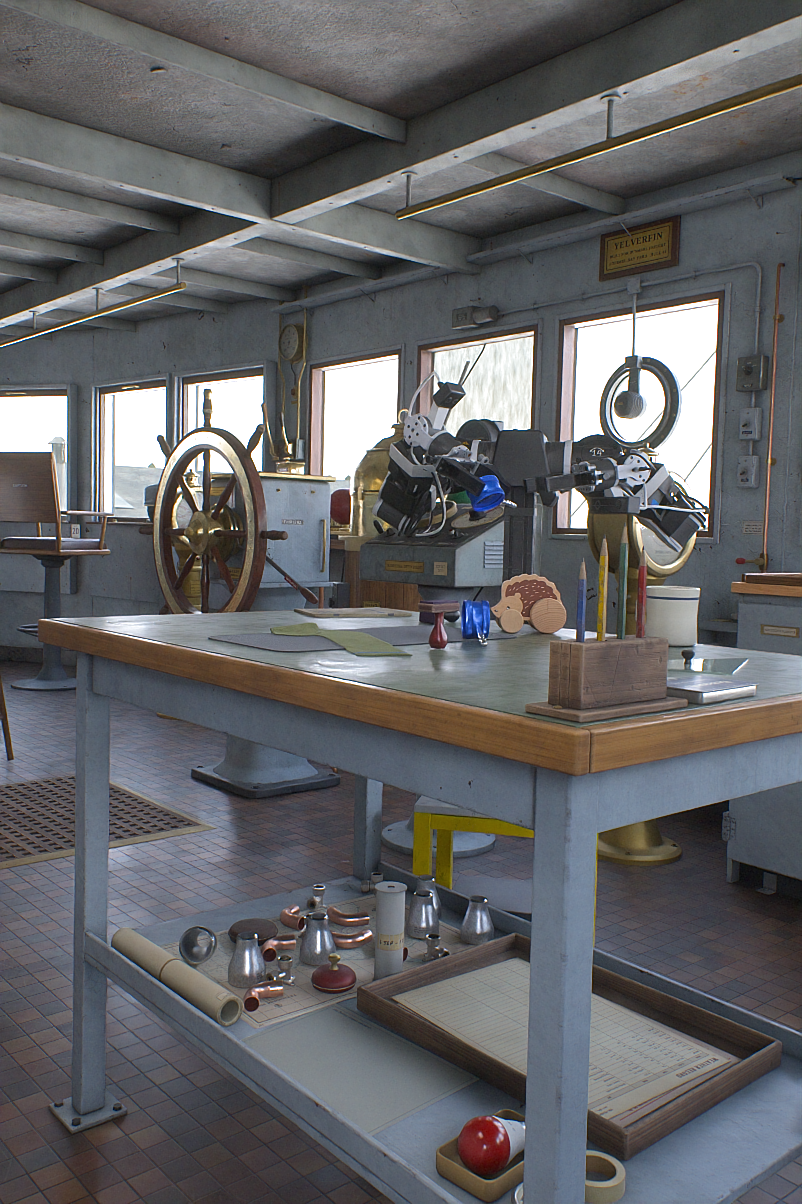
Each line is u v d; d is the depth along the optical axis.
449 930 1.937
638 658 1.004
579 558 4.436
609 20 2.774
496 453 2.150
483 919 1.874
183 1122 1.824
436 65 3.060
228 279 5.688
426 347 5.134
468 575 3.190
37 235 4.989
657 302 4.106
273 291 5.876
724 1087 1.380
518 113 3.095
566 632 1.802
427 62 3.042
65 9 2.731
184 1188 1.645
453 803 1.101
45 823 3.558
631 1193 1.184
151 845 3.375
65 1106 1.852
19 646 7.709
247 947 1.680
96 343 7.354
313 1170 1.697
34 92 3.338
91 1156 1.723
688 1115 1.326
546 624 1.761
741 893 3.069
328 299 5.632
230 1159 1.721
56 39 2.971
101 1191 1.634
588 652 0.955
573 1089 0.997
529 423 4.695
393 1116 1.322
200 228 4.508
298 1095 1.316
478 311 4.764
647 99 3.262
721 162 3.789
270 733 1.365
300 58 3.039
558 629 1.762
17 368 7.596
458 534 3.241
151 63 3.102
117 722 5.443
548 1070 0.994
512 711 0.986
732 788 1.160
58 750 4.744
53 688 6.401
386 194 4.230
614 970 1.744
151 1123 1.819
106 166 3.663
